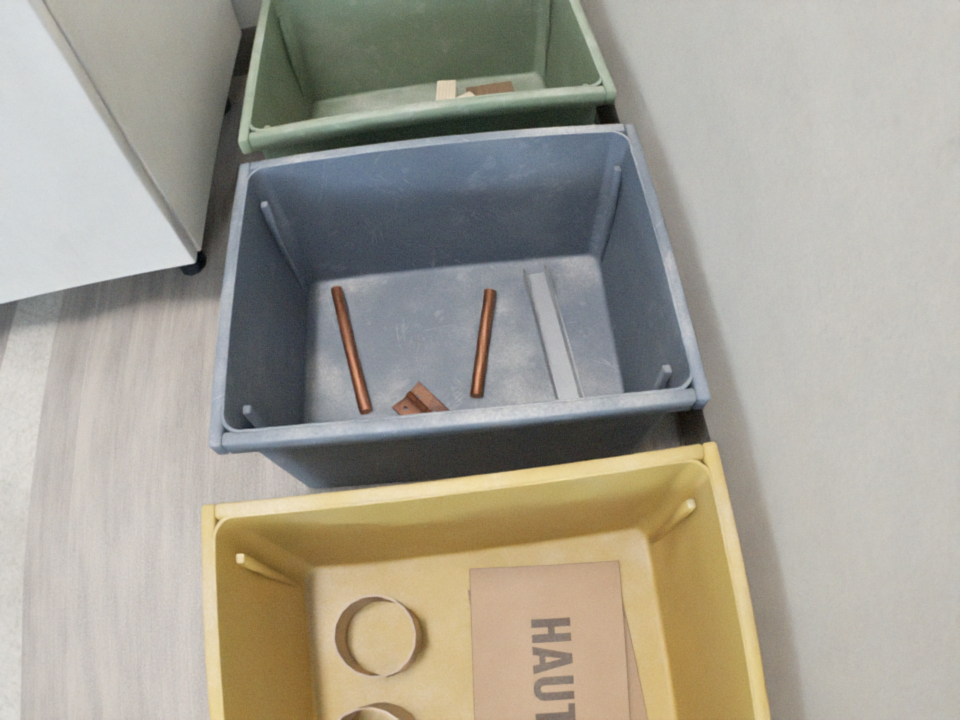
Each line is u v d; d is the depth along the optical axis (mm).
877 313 309
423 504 491
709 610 489
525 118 684
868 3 255
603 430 584
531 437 582
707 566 490
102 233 622
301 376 736
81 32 436
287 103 806
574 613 621
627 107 728
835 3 283
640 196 596
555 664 601
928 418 272
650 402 502
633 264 645
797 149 366
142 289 816
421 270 799
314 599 645
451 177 661
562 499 526
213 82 767
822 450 387
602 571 637
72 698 599
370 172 642
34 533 680
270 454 563
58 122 474
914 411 284
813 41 316
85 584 655
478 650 609
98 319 800
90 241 630
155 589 653
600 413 505
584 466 483
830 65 305
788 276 409
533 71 940
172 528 682
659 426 714
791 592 442
